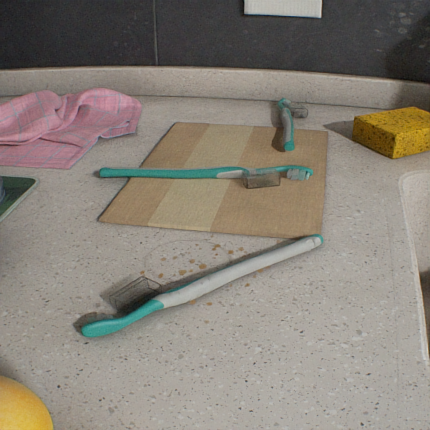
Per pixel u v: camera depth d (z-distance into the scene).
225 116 0.644
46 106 0.581
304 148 0.548
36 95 0.596
